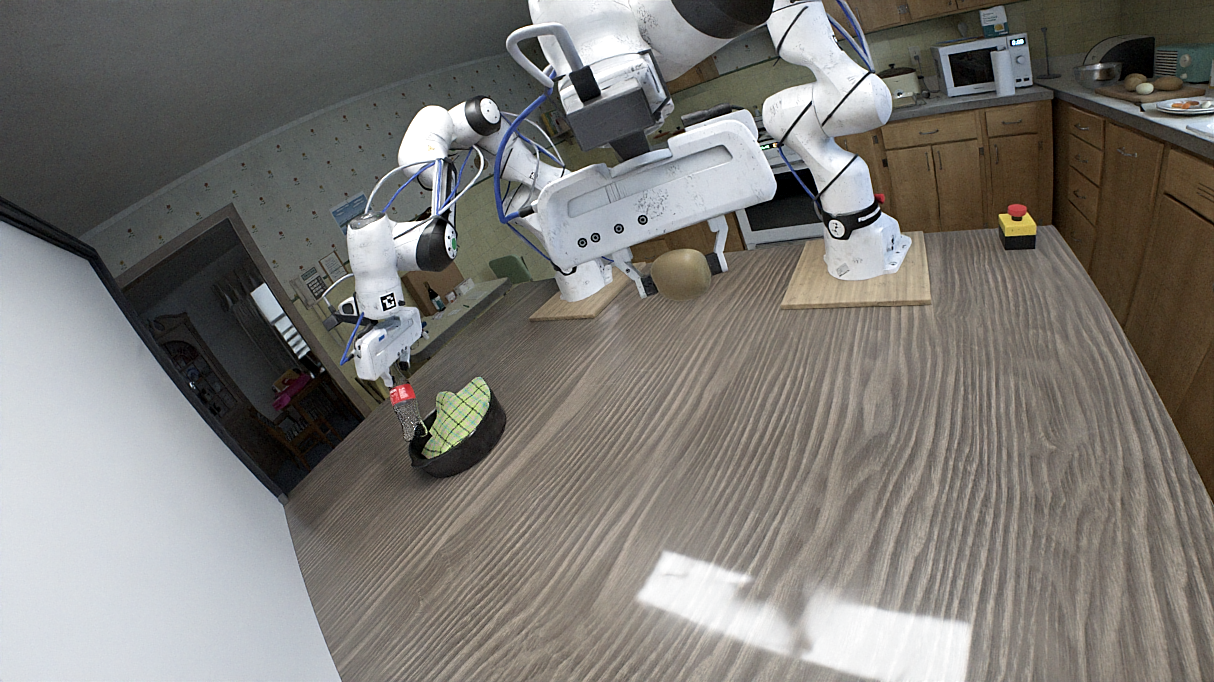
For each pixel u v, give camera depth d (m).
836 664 0.271
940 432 0.411
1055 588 0.208
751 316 0.821
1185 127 0.478
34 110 0.487
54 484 0.194
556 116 3.476
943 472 0.369
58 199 0.797
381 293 0.647
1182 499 0.176
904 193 1.924
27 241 0.338
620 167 0.309
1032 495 0.284
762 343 0.732
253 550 0.550
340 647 0.477
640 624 0.394
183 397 0.784
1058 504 0.259
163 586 0.255
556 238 0.341
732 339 0.784
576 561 0.504
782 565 0.385
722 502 0.494
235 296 3.431
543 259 3.619
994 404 0.392
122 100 0.736
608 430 0.716
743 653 0.321
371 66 1.967
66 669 0.106
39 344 0.274
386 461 0.955
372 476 0.918
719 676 0.310
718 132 0.297
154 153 1.113
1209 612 0.115
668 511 0.518
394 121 2.508
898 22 1.544
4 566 0.109
